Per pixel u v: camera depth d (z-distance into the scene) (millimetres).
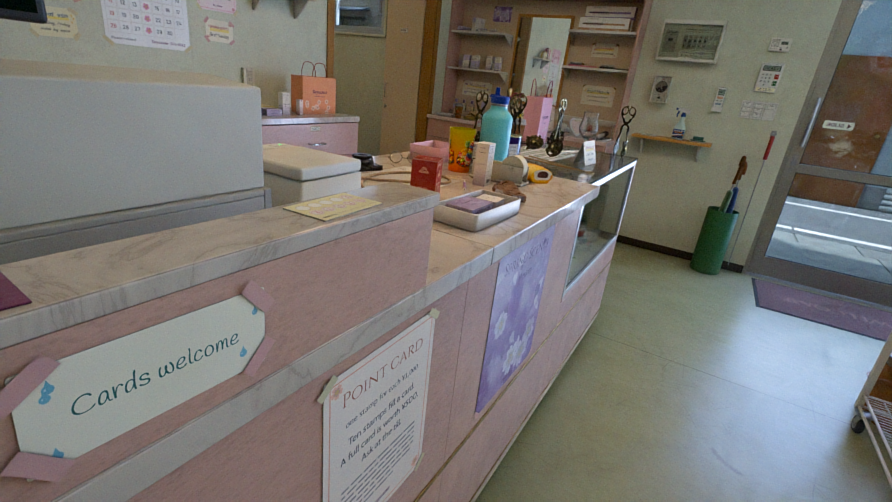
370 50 4814
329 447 590
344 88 5115
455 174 1344
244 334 372
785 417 1933
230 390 377
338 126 2646
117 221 469
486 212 867
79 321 266
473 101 4227
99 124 441
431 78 4016
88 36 1898
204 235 366
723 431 1806
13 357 246
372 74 4875
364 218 463
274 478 515
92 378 281
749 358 2354
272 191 700
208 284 333
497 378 1155
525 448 1607
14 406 250
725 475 1593
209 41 2312
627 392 1973
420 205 548
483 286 908
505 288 1021
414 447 823
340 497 647
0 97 378
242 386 387
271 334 399
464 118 3968
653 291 3035
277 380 418
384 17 4617
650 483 1523
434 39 3910
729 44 3247
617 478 1527
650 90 3566
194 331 332
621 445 1672
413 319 695
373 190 556
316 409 547
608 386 1998
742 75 3252
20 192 405
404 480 824
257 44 2540
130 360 297
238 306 359
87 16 1879
